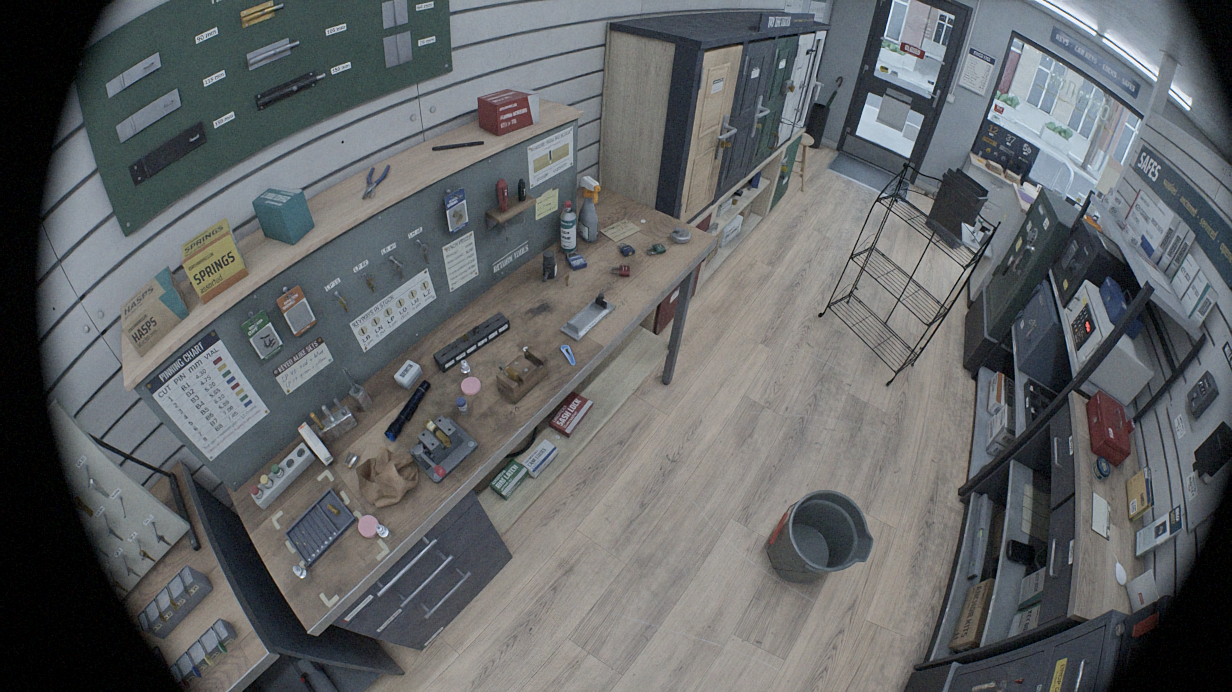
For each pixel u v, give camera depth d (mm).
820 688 1135
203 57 463
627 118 1662
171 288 494
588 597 1399
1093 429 995
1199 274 717
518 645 1220
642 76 1524
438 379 1058
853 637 1286
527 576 1429
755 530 1653
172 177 504
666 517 1678
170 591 372
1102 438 916
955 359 2470
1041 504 1253
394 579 738
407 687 996
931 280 3086
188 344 533
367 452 872
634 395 2118
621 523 1642
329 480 797
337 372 918
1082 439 995
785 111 2509
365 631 753
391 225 913
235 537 723
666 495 1752
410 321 1085
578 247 1510
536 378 1071
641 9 1576
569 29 1331
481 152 1044
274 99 648
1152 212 1071
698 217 2020
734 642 1297
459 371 1085
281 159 746
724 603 1416
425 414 977
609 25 1460
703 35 1404
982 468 1725
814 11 3428
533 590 1391
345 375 878
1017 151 3487
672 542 1598
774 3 2623
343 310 878
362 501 783
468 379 1056
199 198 590
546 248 1484
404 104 976
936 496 1760
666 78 1476
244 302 637
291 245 722
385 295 977
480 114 1129
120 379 471
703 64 1409
